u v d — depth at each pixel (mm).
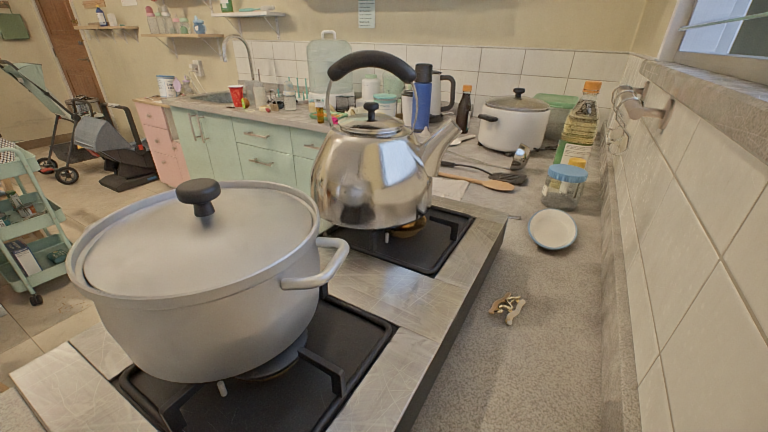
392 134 450
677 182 375
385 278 424
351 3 1770
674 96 404
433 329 351
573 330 453
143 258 225
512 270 569
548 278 552
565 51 1387
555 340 437
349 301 386
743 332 190
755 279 194
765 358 168
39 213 1656
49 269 1691
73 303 1682
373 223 452
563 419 345
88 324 1562
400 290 404
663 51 704
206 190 250
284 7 1989
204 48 2492
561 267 579
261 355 255
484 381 383
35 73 2652
